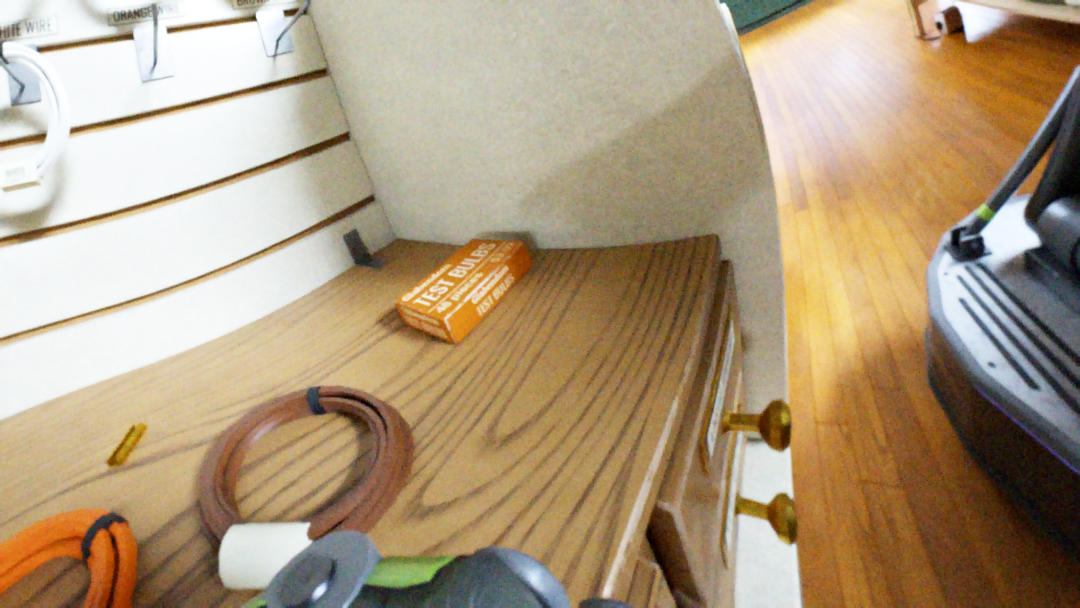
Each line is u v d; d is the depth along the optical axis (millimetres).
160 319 174
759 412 91
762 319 112
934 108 485
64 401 77
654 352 91
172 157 251
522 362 120
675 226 163
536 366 114
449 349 148
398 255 304
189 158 260
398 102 320
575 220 209
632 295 136
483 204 264
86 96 217
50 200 160
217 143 283
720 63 148
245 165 292
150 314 171
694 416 58
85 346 118
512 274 196
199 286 212
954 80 467
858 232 443
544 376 106
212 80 305
